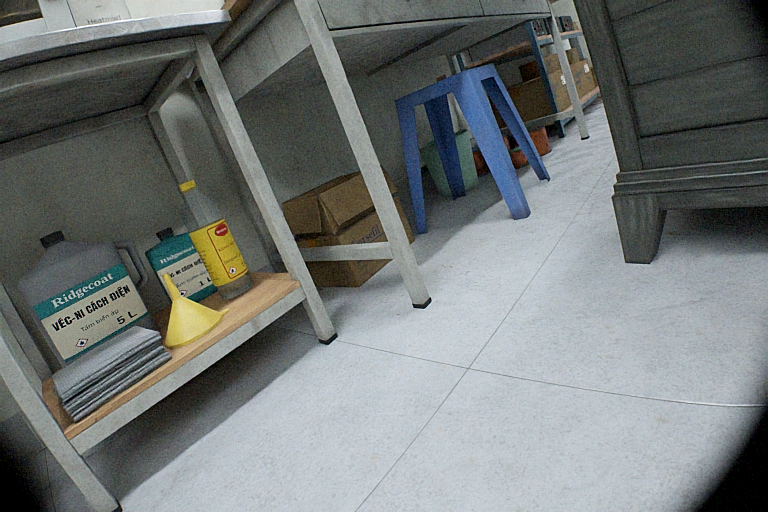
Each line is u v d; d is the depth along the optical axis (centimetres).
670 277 58.5
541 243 89.7
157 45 63.8
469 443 44.9
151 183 103.3
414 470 44.1
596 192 106.4
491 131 108.2
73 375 55.8
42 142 80.4
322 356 78.1
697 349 43.1
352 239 106.4
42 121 75.1
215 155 116.6
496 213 122.3
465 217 130.4
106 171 95.7
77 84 66.2
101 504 49.8
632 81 57.8
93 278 71.5
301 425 59.6
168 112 108.2
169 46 65.3
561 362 51.7
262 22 82.2
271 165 129.4
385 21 82.9
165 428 71.8
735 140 48.2
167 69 79.9
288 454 54.2
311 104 143.6
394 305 88.0
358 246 89.3
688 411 36.1
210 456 59.3
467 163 161.3
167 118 107.8
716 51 46.9
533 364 53.6
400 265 80.5
